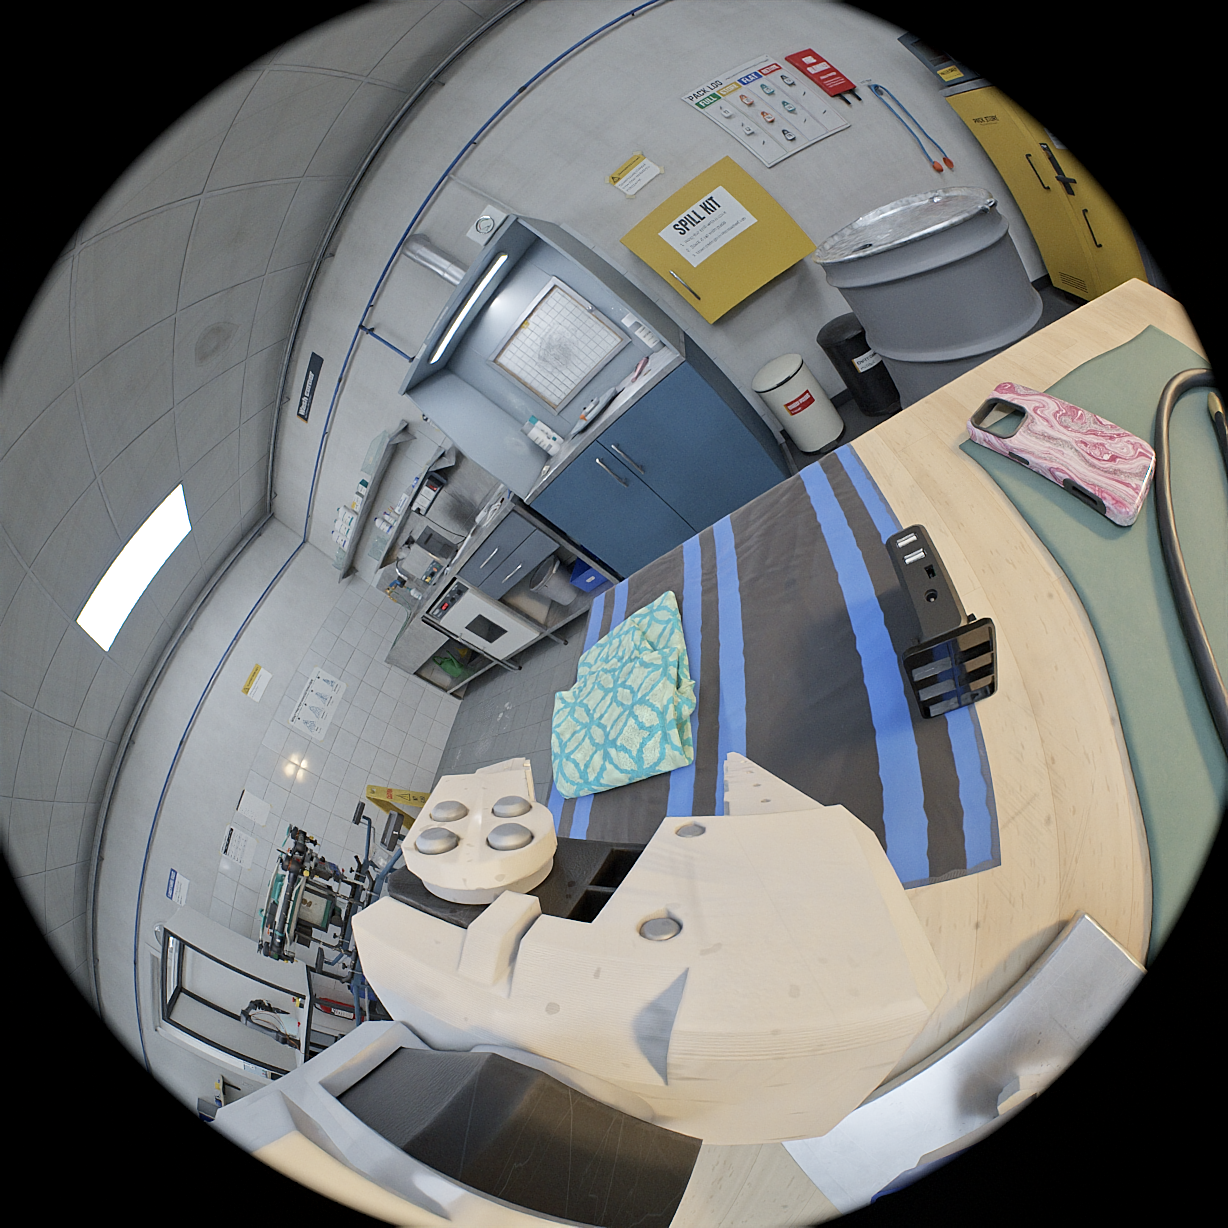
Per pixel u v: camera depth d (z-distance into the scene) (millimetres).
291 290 1216
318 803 2407
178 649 1901
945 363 558
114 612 990
